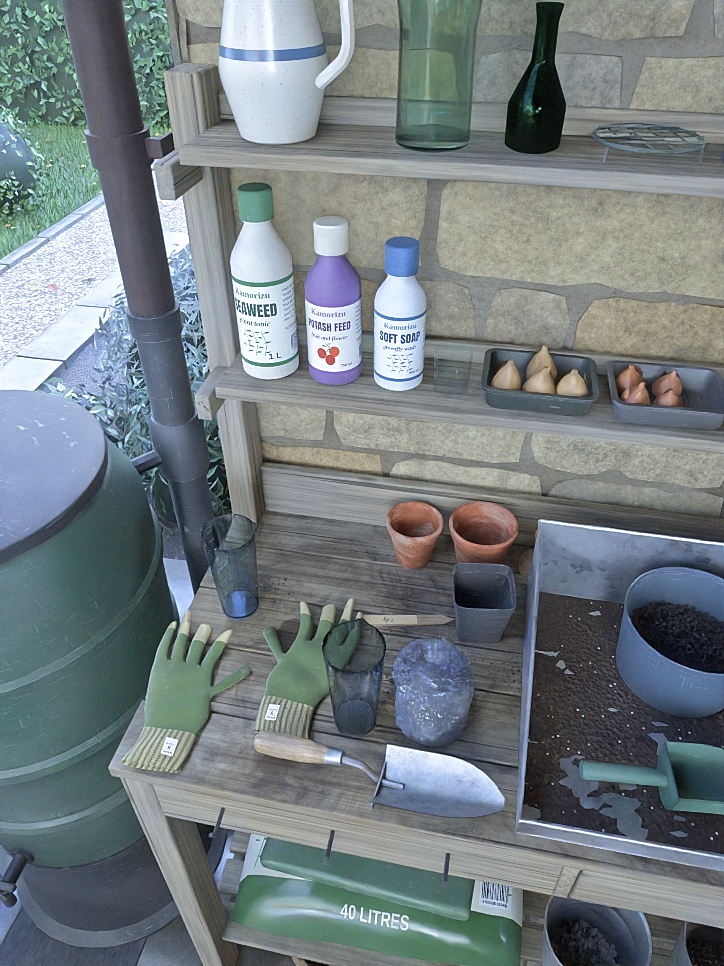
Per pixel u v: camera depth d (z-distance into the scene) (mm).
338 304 910
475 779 872
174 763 910
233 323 1033
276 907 1331
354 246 990
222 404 1117
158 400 1119
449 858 897
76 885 1420
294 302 963
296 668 1015
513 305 1007
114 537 1012
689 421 897
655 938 1370
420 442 1181
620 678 1017
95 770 1162
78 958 1512
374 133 840
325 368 971
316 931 1327
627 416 907
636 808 872
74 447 1024
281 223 994
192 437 1167
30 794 1127
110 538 1005
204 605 1130
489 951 1292
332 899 1324
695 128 798
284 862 1328
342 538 1249
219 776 910
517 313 1012
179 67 847
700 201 868
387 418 1164
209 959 1388
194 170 870
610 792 888
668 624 1035
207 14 849
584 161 750
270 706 965
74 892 1435
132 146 883
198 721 957
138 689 1151
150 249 971
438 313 1031
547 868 875
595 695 996
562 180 735
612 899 894
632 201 886
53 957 1514
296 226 993
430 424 1154
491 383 946
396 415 960
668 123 801
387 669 1036
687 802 825
